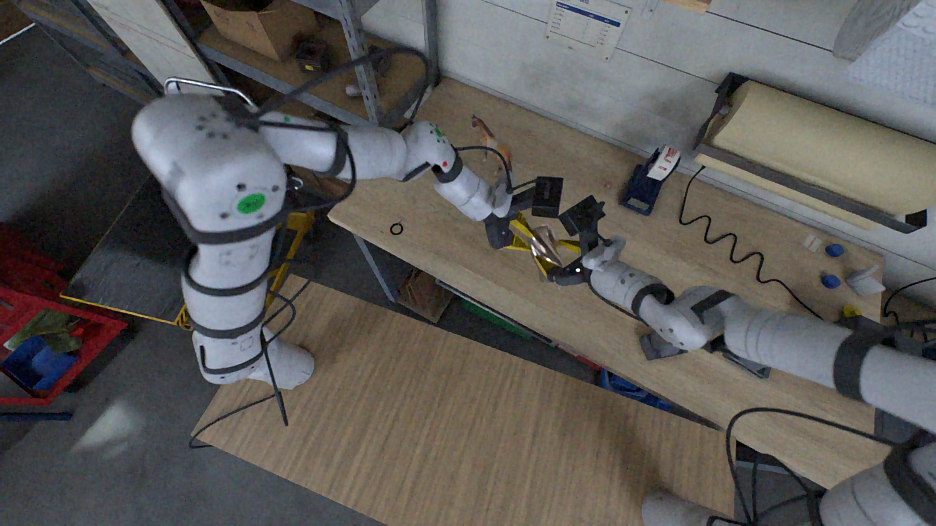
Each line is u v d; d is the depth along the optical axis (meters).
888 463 0.357
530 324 0.969
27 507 1.507
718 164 0.925
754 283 1.032
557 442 0.814
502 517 0.752
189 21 1.397
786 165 0.843
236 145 0.285
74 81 2.572
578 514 0.757
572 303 0.995
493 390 0.858
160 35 1.392
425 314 1.854
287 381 0.788
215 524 1.496
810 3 0.729
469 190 0.614
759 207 1.145
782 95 0.798
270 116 0.364
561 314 0.981
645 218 1.118
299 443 0.803
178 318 1.225
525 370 0.880
